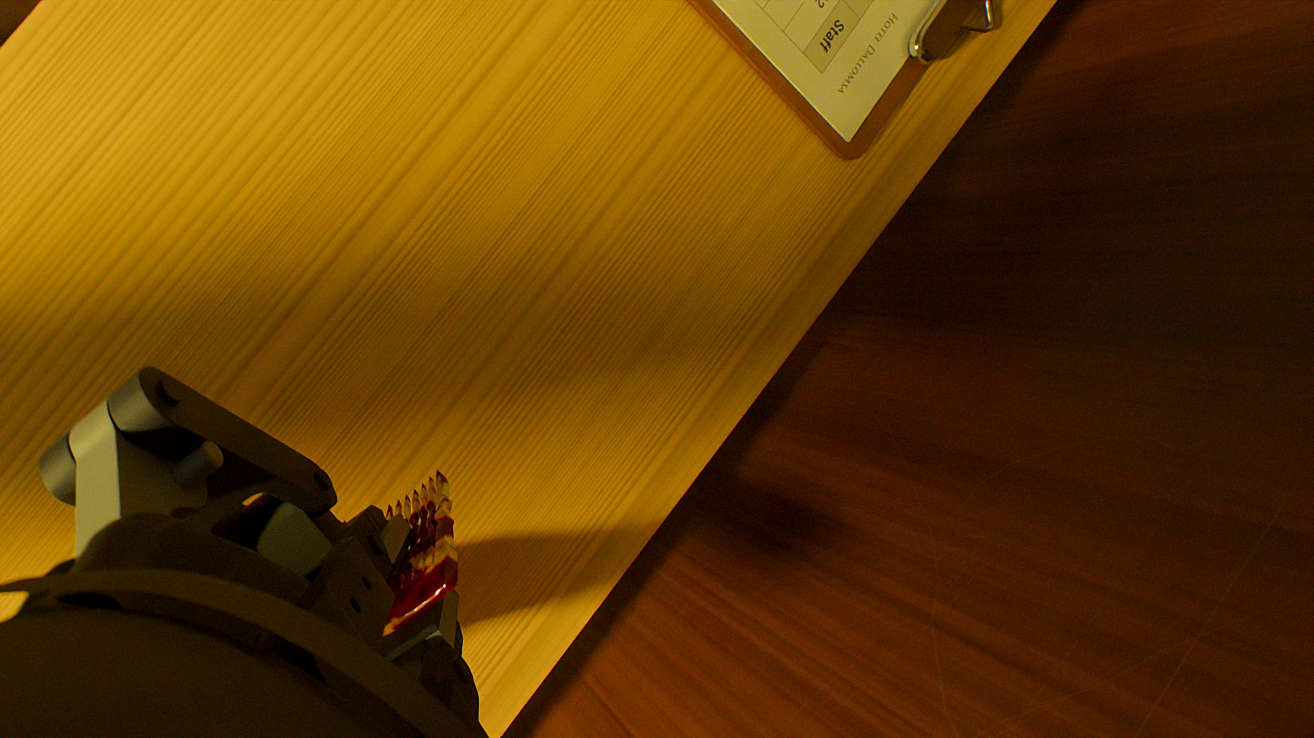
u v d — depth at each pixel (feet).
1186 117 0.853
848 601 0.798
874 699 0.715
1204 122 0.832
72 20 0.704
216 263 0.763
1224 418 0.640
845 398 0.979
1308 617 0.527
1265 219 0.717
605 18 0.833
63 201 0.721
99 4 0.708
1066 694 0.604
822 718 0.742
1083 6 1.102
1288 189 0.718
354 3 0.765
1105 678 0.592
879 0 0.901
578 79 0.834
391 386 0.825
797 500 0.934
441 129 0.803
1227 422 0.637
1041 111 1.033
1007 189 0.991
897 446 0.872
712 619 0.920
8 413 0.733
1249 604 0.554
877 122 0.927
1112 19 1.040
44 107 0.707
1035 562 0.683
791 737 0.753
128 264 0.743
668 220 0.884
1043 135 1.003
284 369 0.794
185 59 0.732
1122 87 0.951
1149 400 0.695
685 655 0.917
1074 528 0.676
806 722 0.751
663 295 0.894
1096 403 0.730
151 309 0.753
